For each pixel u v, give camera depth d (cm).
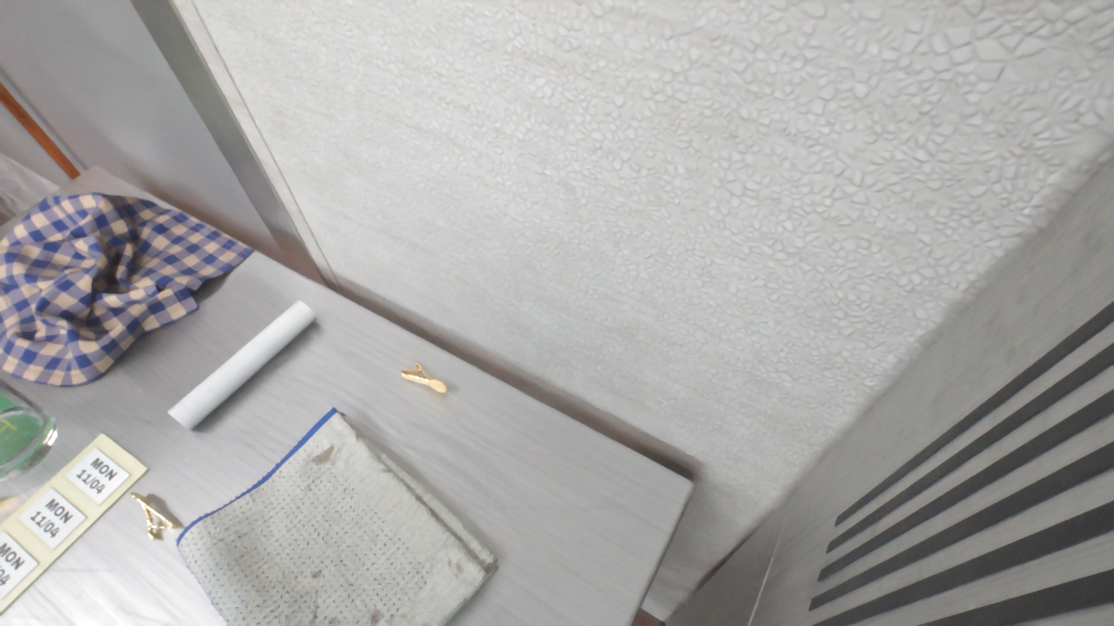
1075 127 19.4
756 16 22.1
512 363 58.2
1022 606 11.8
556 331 48.6
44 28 59.6
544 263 42.1
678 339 40.1
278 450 51.0
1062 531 11.7
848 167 24.6
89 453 51.1
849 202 25.7
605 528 46.3
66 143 86.8
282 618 41.2
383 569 43.7
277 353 57.0
